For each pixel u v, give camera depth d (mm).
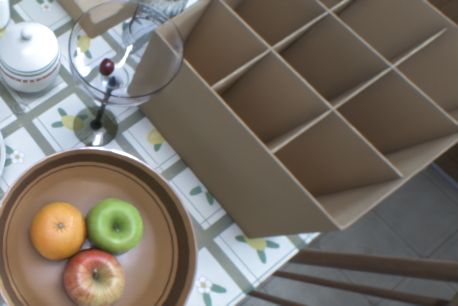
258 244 388
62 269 381
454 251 1090
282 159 383
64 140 431
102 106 370
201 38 385
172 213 349
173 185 410
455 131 297
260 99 362
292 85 321
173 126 393
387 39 367
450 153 1107
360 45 322
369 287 396
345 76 349
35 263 377
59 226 324
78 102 446
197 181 411
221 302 372
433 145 302
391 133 342
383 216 1128
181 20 342
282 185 295
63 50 469
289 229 319
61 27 482
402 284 1067
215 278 379
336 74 356
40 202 390
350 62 338
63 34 476
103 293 307
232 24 340
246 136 299
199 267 383
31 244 382
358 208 281
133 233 324
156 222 370
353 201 300
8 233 361
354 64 336
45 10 489
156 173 342
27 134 435
